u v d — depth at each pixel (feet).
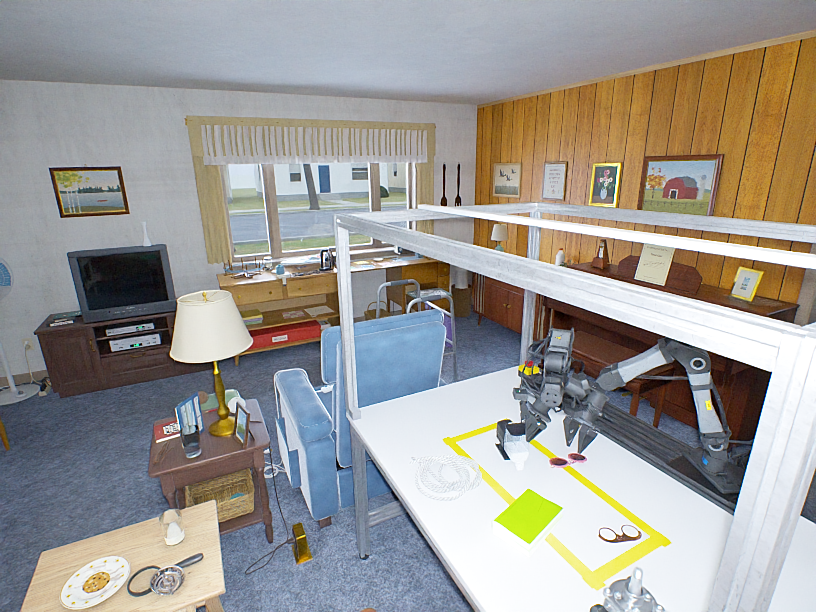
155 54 8.577
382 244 16.393
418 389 6.681
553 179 13.462
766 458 1.365
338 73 10.646
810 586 3.276
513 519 3.821
